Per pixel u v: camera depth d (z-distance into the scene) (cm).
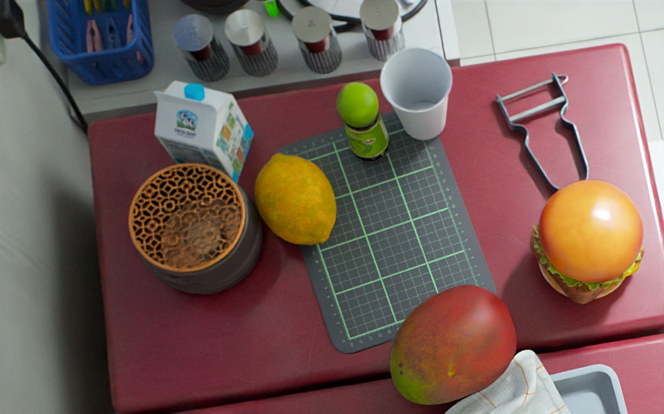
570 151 107.5
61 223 113.4
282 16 123.7
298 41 116.3
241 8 123.8
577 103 108.6
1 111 102.6
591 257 94.9
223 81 121.9
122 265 104.5
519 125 106.4
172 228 97.7
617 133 108.0
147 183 98.6
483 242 105.4
